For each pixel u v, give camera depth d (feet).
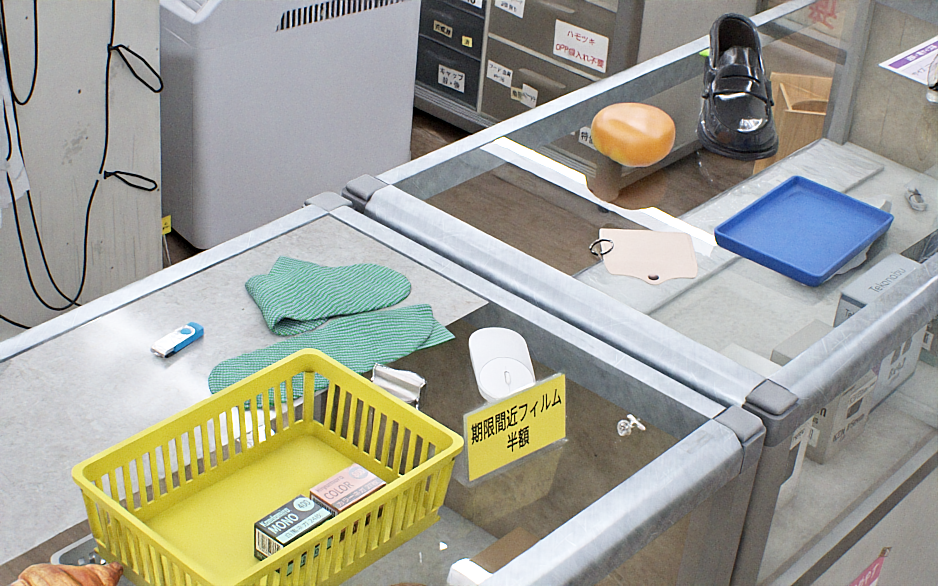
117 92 9.145
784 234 6.006
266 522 4.227
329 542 4.324
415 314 5.301
